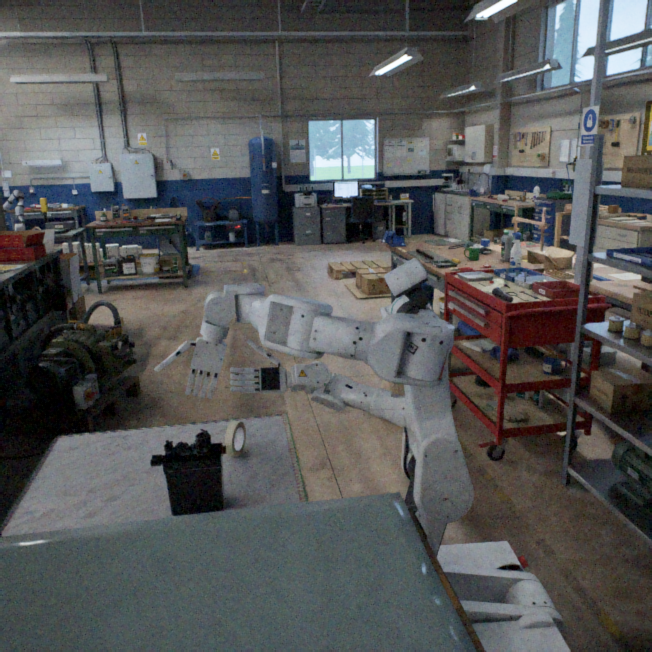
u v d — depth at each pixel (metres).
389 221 11.278
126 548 0.664
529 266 4.036
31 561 0.649
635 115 6.782
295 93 11.042
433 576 0.620
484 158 10.180
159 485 1.699
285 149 11.290
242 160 11.219
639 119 6.729
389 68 7.321
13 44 10.096
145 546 0.667
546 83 8.900
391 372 1.231
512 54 9.528
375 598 0.592
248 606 0.588
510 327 2.987
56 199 10.881
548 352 3.567
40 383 3.671
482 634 1.609
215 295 1.495
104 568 0.638
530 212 8.390
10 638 0.557
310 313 1.263
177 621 0.571
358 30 10.918
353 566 0.638
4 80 10.222
